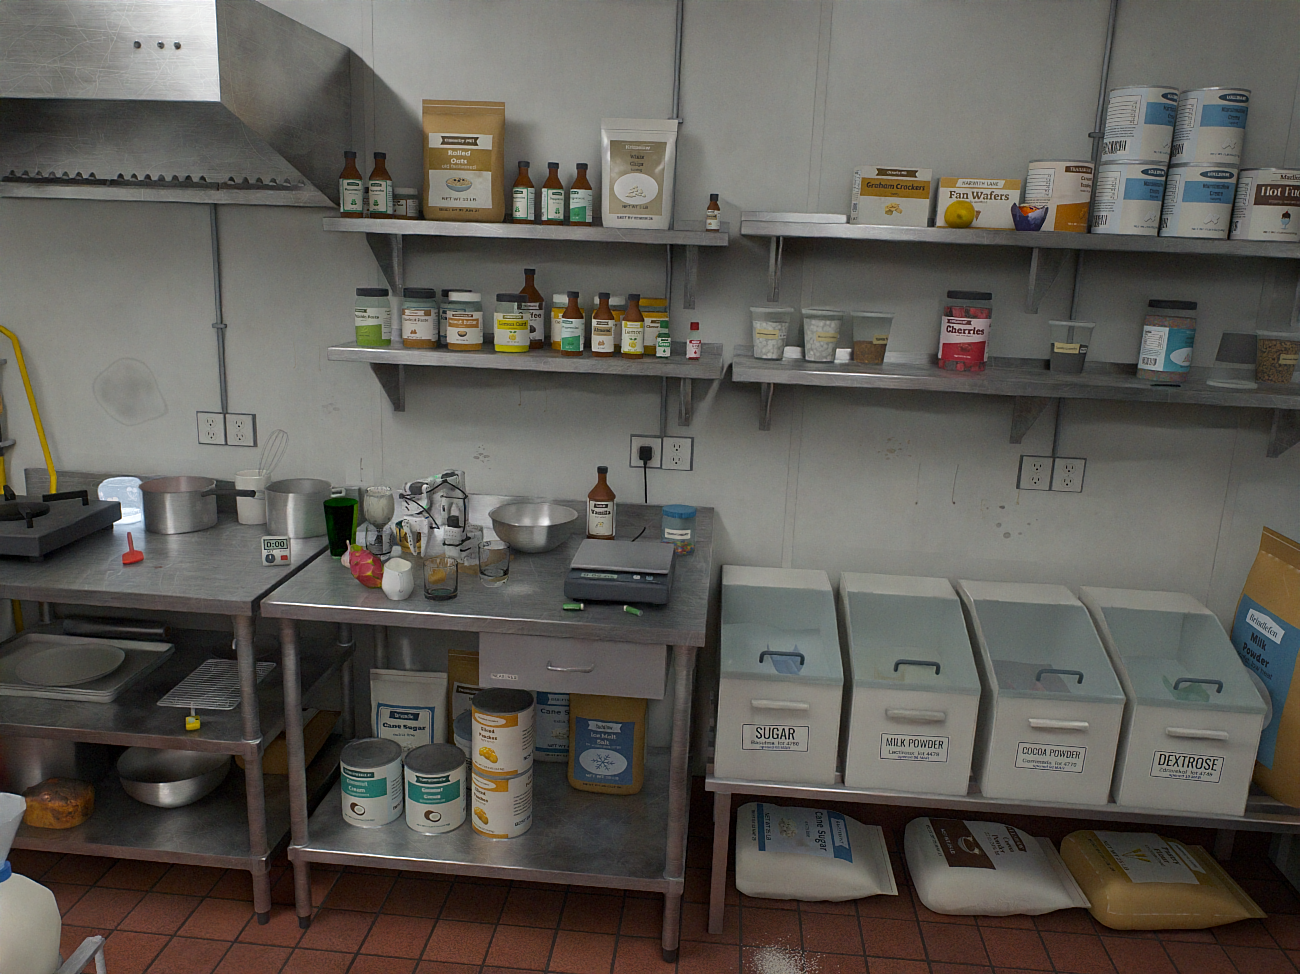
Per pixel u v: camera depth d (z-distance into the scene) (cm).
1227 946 265.0
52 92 209.4
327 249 286.8
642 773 282.9
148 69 206.8
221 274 291.0
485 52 270.9
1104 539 288.2
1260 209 248.5
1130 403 278.7
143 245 290.9
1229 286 269.4
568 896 275.9
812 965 252.8
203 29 204.0
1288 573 258.2
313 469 302.6
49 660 281.0
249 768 248.0
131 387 301.3
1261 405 246.8
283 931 257.3
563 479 297.0
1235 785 243.8
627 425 291.7
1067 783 247.5
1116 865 274.2
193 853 254.8
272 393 298.1
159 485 293.9
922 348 279.8
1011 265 272.8
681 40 265.4
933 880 269.7
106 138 280.3
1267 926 273.5
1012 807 248.0
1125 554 288.7
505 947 255.0
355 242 285.7
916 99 265.0
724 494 294.2
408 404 295.5
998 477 286.5
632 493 296.3
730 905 275.2
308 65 248.0
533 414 293.2
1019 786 248.6
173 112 277.2
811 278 277.6
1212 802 245.4
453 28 270.2
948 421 284.0
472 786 260.7
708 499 294.9
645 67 268.6
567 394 291.0
